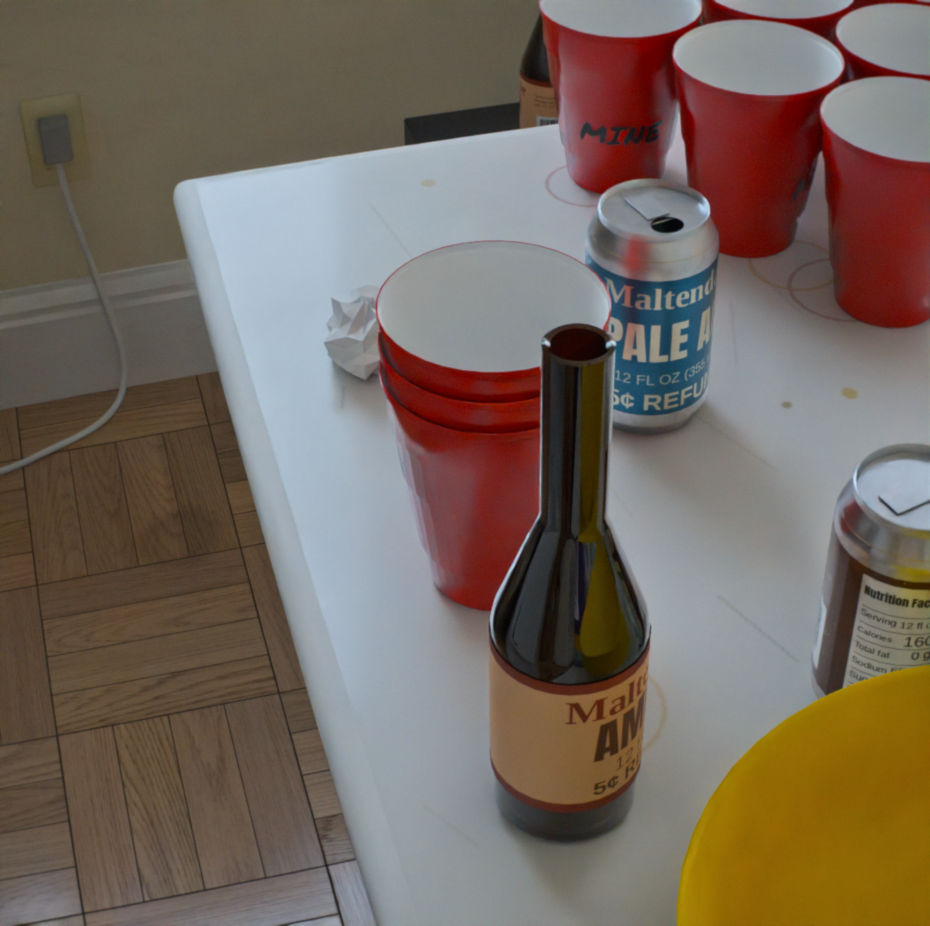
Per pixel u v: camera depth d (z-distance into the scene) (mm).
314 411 941
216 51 1978
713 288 878
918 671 654
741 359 971
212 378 2212
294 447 918
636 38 1018
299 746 1734
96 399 2183
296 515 876
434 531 792
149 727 1756
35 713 1771
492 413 726
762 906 646
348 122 2080
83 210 2056
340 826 1654
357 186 1123
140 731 1752
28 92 1945
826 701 644
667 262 848
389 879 701
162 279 2128
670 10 1092
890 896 668
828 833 667
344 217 1094
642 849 710
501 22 2051
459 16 2032
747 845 634
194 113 2019
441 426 735
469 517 770
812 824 662
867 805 672
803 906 657
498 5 2036
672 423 910
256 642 1849
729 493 883
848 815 669
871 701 652
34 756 1726
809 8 1122
